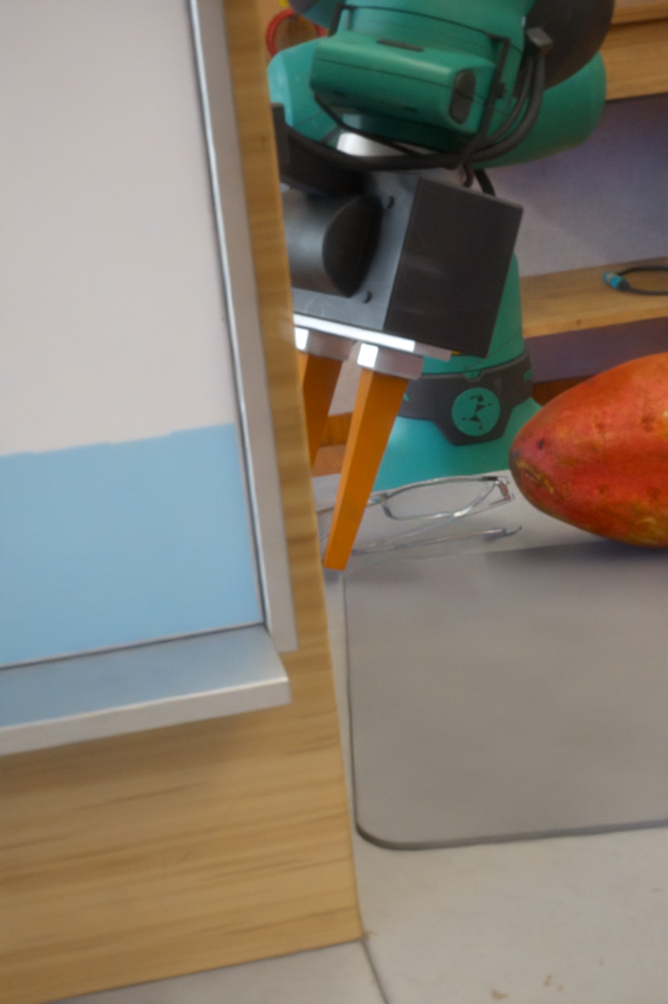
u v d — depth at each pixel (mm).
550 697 706
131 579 497
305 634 527
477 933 563
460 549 872
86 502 487
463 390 1310
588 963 542
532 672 728
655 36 3293
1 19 443
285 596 503
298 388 503
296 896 555
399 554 874
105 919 544
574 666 730
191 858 543
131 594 499
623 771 644
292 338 498
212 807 539
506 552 854
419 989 538
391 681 734
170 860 542
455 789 644
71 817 531
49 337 471
